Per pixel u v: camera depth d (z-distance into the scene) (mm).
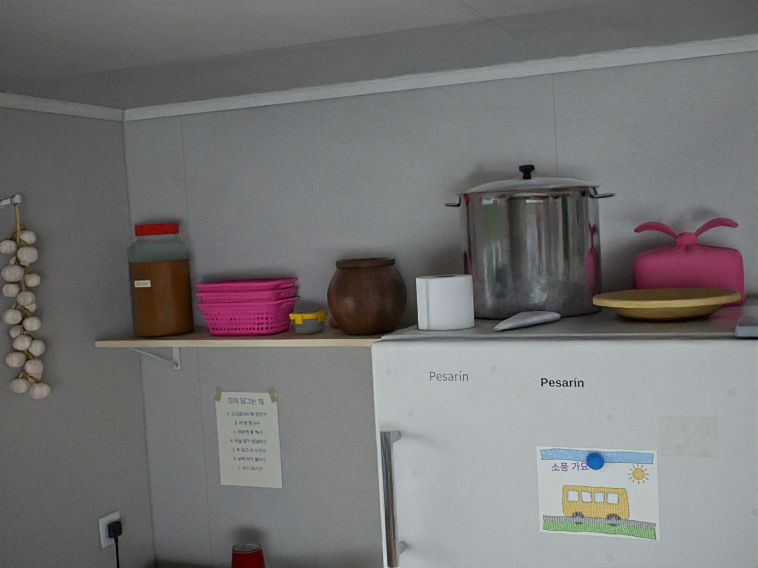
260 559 2553
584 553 1644
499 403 1678
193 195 2750
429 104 2463
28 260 2338
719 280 1984
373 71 2371
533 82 2358
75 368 2604
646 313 1772
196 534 2845
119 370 2777
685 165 2242
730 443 1539
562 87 2333
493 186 1980
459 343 1700
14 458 2390
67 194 2593
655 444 1583
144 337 2602
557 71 2327
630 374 1589
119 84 2351
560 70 2324
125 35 1783
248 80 2402
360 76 2440
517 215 1936
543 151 2363
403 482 1759
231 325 2501
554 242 1936
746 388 1523
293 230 2640
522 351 1655
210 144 2715
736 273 1977
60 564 2531
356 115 2541
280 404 2701
